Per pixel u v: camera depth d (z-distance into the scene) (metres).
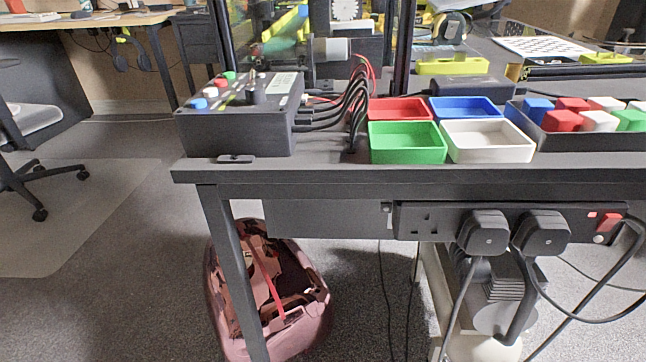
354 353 0.916
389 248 1.247
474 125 0.368
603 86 0.485
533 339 0.925
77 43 2.204
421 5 1.330
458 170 0.316
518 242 0.342
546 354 0.889
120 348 0.962
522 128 0.360
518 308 0.574
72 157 2.020
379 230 0.630
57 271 1.230
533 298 0.542
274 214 0.626
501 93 0.431
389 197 0.345
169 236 1.365
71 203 1.602
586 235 0.352
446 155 0.337
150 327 1.015
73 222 1.475
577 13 2.031
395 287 1.096
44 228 1.449
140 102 2.552
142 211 1.519
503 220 0.328
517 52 0.665
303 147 0.368
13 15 1.730
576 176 0.311
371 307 1.036
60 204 1.600
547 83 0.509
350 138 0.372
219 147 0.349
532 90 0.446
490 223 0.328
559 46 0.690
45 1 2.203
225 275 0.434
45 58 2.187
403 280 1.118
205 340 0.970
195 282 1.155
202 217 1.460
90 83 2.509
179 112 0.333
